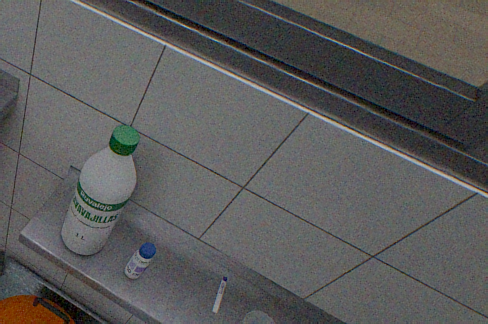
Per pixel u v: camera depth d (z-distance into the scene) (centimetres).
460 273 56.7
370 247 61.4
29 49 72.1
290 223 66.2
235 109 59.0
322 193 60.0
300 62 52.1
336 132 53.6
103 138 76.1
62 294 120.7
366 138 52.5
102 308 118.4
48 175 92.1
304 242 67.1
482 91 45.3
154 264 79.1
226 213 71.9
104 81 67.9
